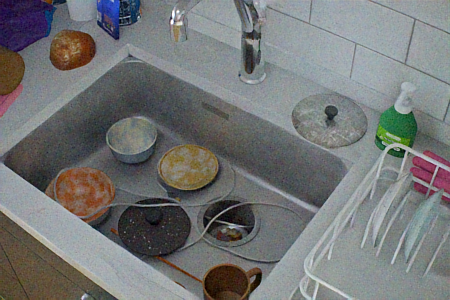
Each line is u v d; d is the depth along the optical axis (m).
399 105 1.009
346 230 0.966
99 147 1.364
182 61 1.267
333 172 1.159
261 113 1.187
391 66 1.082
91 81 1.263
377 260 0.926
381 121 1.056
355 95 1.172
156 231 1.187
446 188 1.016
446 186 1.017
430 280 0.897
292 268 0.924
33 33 1.340
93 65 1.260
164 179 1.286
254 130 1.229
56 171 1.286
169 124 1.394
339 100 1.176
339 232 0.895
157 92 1.353
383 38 1.054
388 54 1.069
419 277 0.902
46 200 1.014
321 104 1.167
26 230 1.001
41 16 1.345
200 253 1.180
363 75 1.136
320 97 1.182
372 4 1.024
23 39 1.318
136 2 1.329
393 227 0.969
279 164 1.246
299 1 1.120
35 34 1.337
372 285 0.895
